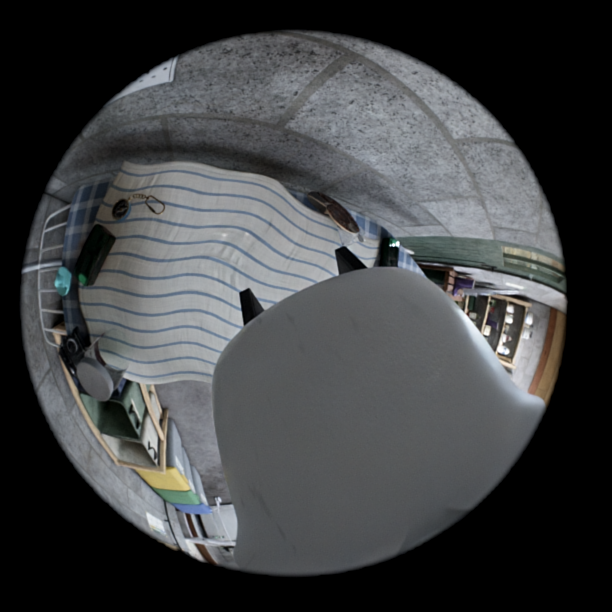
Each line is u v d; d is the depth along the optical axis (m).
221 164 0.380
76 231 0.147
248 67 0.084
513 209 0.178
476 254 0.792
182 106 0.138
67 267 0.149
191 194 0.244
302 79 0.116
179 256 0.260
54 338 0.258
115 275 0.212
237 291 0.313
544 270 0.344
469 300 2.026
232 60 0.062
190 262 0.270
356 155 0.305
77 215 0.138
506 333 1.396
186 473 0.884
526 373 0.949
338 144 0.278
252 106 0.178
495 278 1.066
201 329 0.299
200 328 0.298
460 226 0.476
